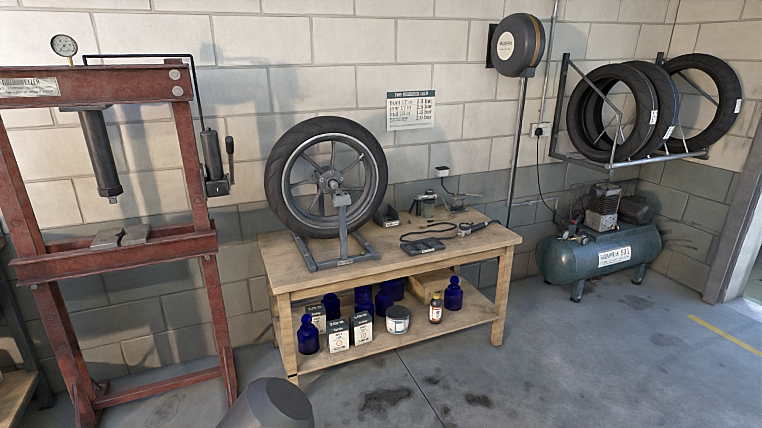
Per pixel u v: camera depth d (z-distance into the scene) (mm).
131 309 2131
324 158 2247
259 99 2019
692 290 3005
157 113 1875
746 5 2484
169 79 1540
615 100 2909
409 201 2548
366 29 2096
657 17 2796
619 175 3193
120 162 1885
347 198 1795
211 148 1680
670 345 2452
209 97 1932
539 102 2665
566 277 2748
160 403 2069
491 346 2452
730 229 2667
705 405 2041
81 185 1858
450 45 2298
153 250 1728
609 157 2459
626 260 2892
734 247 2663
